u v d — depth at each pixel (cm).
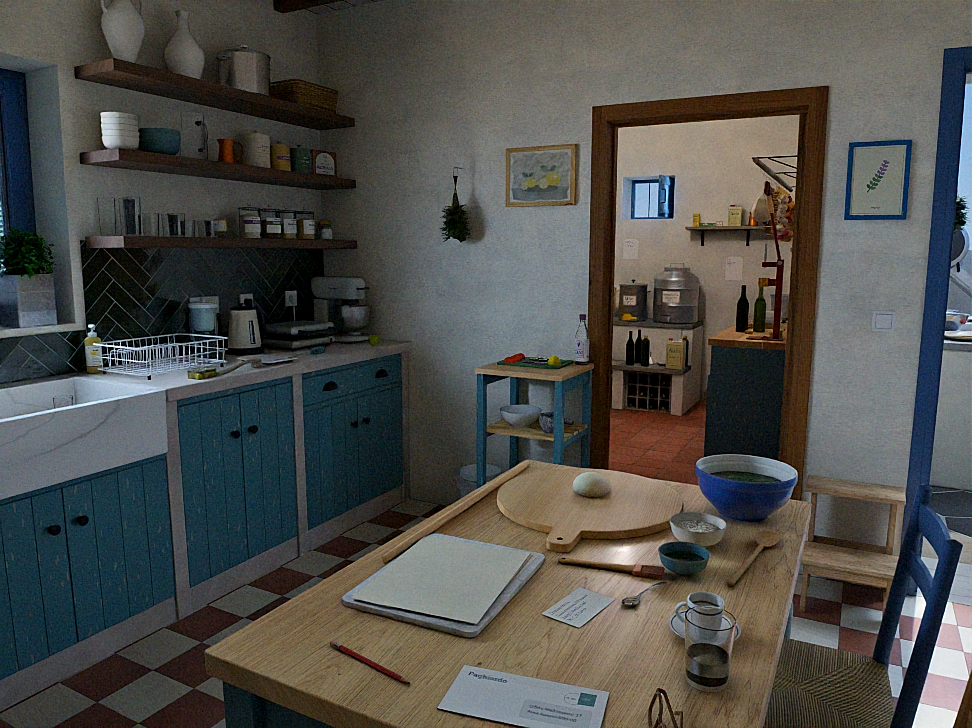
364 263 394.7
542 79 331.8
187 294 326.9
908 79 263.1
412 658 108.6
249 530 294.2
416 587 128.8
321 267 406.7
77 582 228.1
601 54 317.2
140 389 251.6
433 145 364.2
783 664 160.2
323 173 382.3
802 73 280.0
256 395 292.5
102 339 291.1
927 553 325.2
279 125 370.6
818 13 274.4
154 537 253.3
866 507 289.6
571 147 327.4
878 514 287.8
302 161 363.8
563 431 309.2
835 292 284.9
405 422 390.4
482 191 354.3
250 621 265.2
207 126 330.4
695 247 653.1
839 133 276.7
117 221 293.9
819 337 290.0
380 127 378.1
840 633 256.8
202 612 271.3
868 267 278.1
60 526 219.3
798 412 296.5
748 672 104.7
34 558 215.0
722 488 161.3
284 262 380.5
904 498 266.5
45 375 271.0
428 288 376.9
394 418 381.6
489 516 168.0
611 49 314.7
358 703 97.5
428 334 380.7
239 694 109.9
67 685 223.1
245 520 291.8
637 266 681.1
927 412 273.7
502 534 157.2
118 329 297.2
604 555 146.3
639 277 681.6
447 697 98.6
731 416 418.4
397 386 382.8
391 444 380.8
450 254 367.8
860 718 139.8
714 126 631.1
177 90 294.9
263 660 107.6
